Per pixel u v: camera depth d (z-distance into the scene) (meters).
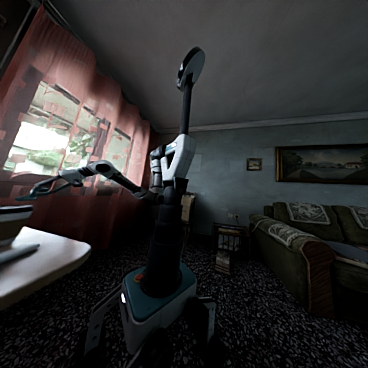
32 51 0.650
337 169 1.376
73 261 0.193
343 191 1.328
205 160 1.841
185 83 0.639
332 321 0.610
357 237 0.946
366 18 0.688
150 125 1.852
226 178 1.698
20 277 0.152
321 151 1.455
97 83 1.033
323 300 0.588
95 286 0.717
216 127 1.880
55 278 0.170
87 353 0.394
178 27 0.783
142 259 1.025
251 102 1.363
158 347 0.291
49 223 0.787
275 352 0.471
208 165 1.811
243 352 0.464
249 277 0.896
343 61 0.905
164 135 2.154
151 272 0.424
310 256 0.635
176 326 0.537
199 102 1.420
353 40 0.784
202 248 1.309
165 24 0.773
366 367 0.447
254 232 1.275
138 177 1.579
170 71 1.076
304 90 1.167
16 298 0.136
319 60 0.909
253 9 0.685
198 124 1.880
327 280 0.599
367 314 0.562
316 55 0.880
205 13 0.713
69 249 0.224
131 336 0.310
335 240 0.982
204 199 1.717
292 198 1.440
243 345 0.486
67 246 0.235
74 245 0.240
